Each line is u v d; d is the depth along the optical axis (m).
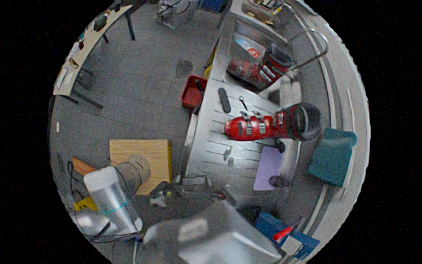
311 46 0.504
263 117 0.486
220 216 0.057
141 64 1.264
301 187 0.525
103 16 0.281
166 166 0.628
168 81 1.353
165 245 0.052
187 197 0.137
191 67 1.431
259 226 0.535
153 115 1.296
